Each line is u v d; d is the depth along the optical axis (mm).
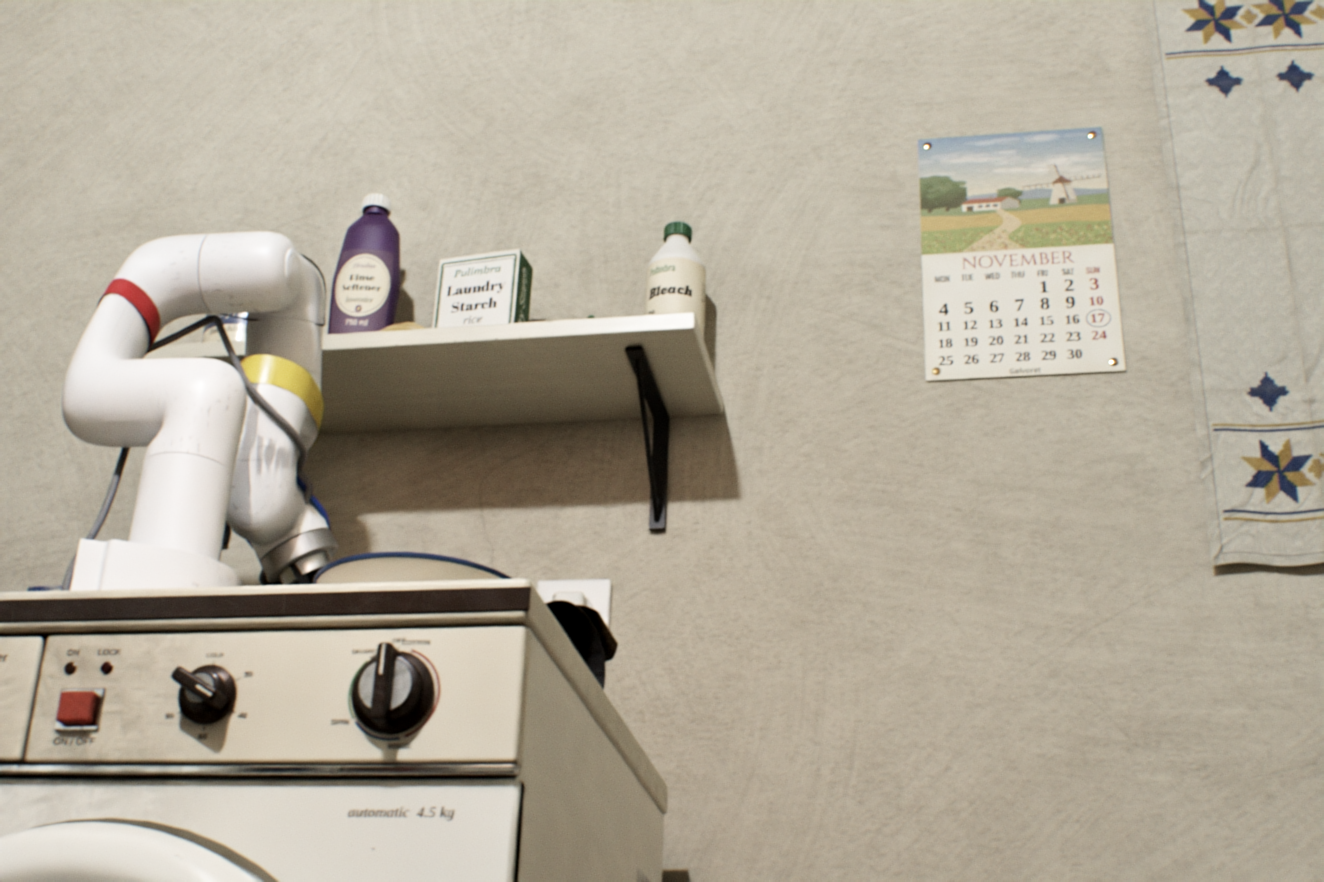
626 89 2222
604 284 2095
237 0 2425
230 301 1703
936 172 2074
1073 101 2087
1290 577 1775
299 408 1725
